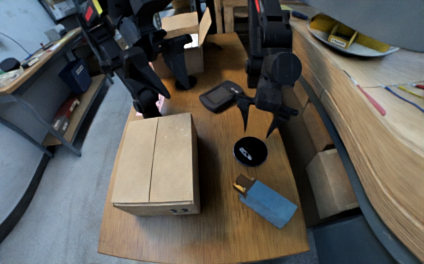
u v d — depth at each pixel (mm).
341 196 639
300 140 1088
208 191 422
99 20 379
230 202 396
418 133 253
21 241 1012
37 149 1394
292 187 391
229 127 538
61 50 1257
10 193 1090
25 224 1092
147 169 361
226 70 736
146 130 433
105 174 1340
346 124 299
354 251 440
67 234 1019
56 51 1171
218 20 1105
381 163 212
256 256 309
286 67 286
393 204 194
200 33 729
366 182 238
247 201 356
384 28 195
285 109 393
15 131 1154
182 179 337
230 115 569
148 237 365
